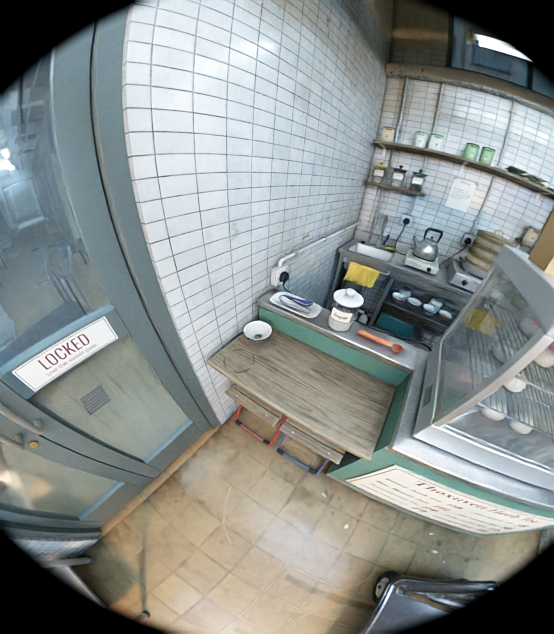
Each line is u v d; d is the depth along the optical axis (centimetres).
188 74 26.0
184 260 52.2
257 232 71.7
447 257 144.8
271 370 76.3
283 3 21.7
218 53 26.1
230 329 85.1
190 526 72.5
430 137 97.8
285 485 95.9
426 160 114.3
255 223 68.5
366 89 79.8
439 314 144.4
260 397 67.4
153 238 42.1
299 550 67.5
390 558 60.2
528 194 85.6
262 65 35.3
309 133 66.2
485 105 69.2
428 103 89.7
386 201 149.1
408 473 49.2
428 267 130.1
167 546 61.3
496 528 40.4
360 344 71.4
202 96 31.6
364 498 89.6
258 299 89.2
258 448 112.4
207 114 35.4
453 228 131.0
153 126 28.8
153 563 51.8
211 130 38.7
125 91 20.7
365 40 53.3
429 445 42.6
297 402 66.5
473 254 111.9
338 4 28.9
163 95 25.9
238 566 58.7
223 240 60.4
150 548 58.1
